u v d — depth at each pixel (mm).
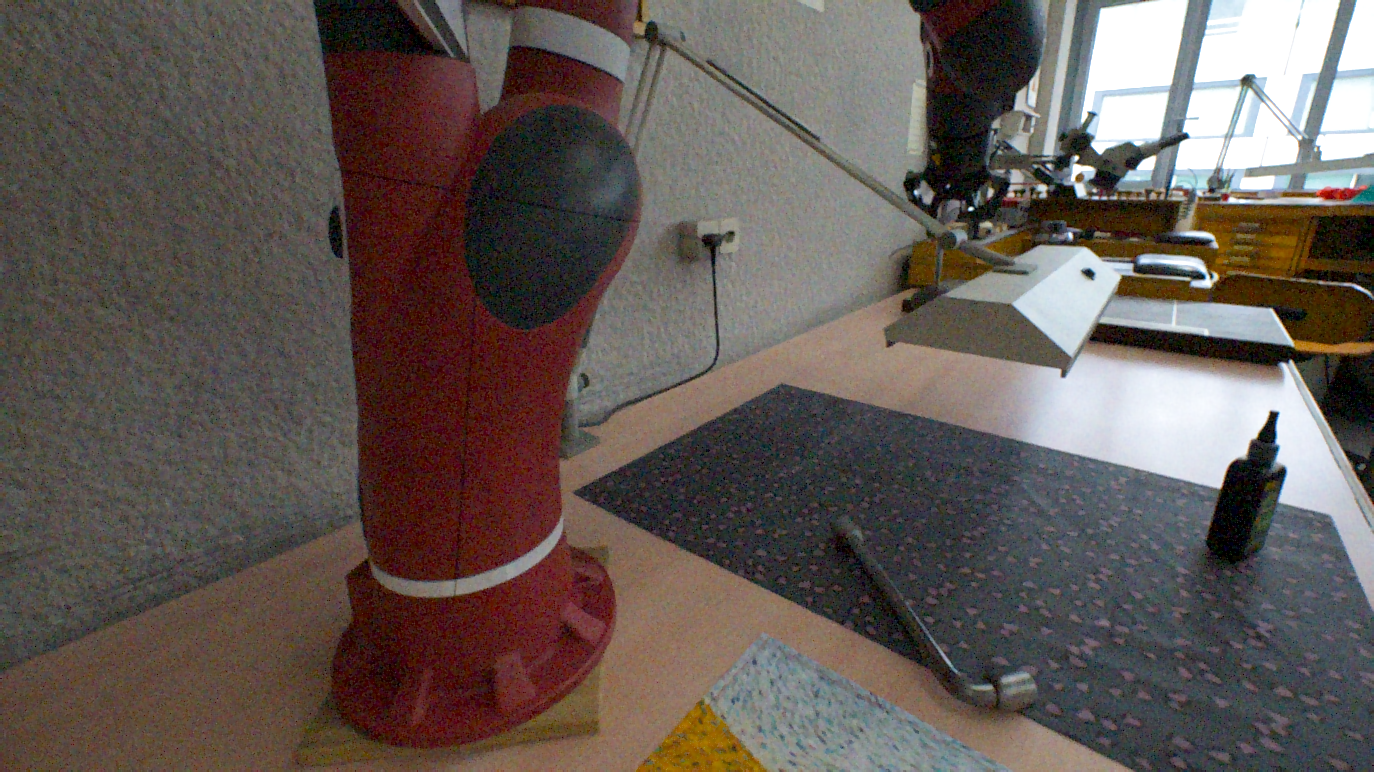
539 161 327
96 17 461
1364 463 2199
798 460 755
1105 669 433
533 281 323
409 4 240
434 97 321
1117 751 372
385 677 403
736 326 1251
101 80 469
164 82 498
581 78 496
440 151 328
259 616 495
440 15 311
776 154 1254
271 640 469
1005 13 480
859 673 433
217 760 373
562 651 424
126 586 537
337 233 345
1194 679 424
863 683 424
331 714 387
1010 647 454
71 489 497
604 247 355
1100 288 791
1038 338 538
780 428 853
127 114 484
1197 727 387
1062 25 2966
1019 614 488
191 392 549
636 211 392
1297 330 2014
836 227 1539
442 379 326
